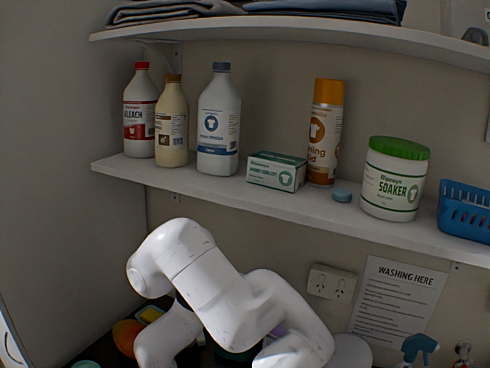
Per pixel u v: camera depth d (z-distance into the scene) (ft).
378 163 1.721
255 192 2.056
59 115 2.164
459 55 1.282
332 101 1.978
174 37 2.275
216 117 2.139
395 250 2.387
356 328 2.737
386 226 1.707
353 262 2.575
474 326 2.222
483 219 1.549
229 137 2.186
